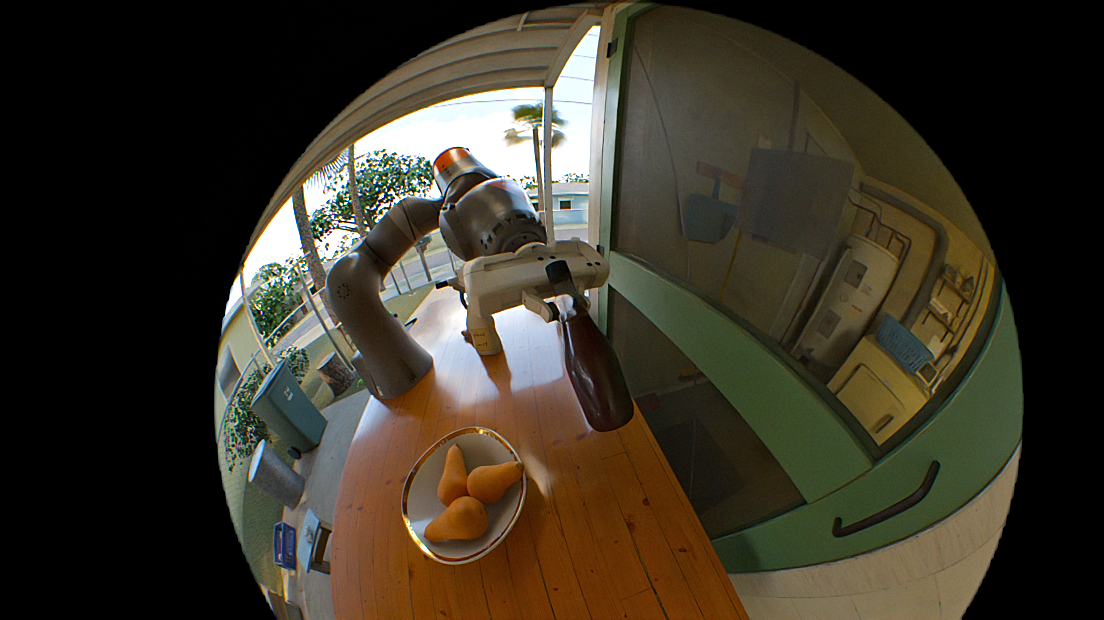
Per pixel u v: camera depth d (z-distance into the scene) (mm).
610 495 380
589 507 362
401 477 341
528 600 247
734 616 235
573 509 358
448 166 231
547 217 1296
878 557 108
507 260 217
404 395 497
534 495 367
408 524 236
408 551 250
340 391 1397
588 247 276
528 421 476
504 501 333
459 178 225
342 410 1273
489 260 204
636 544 324
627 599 263
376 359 406
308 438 826
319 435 988
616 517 354
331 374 1238
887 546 102
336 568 152
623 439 463
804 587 208
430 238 3273
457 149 226
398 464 359
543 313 228
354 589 148
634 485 396
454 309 885
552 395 534
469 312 516
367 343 363
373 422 419
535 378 571
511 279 206
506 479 300
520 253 223
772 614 304
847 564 147
